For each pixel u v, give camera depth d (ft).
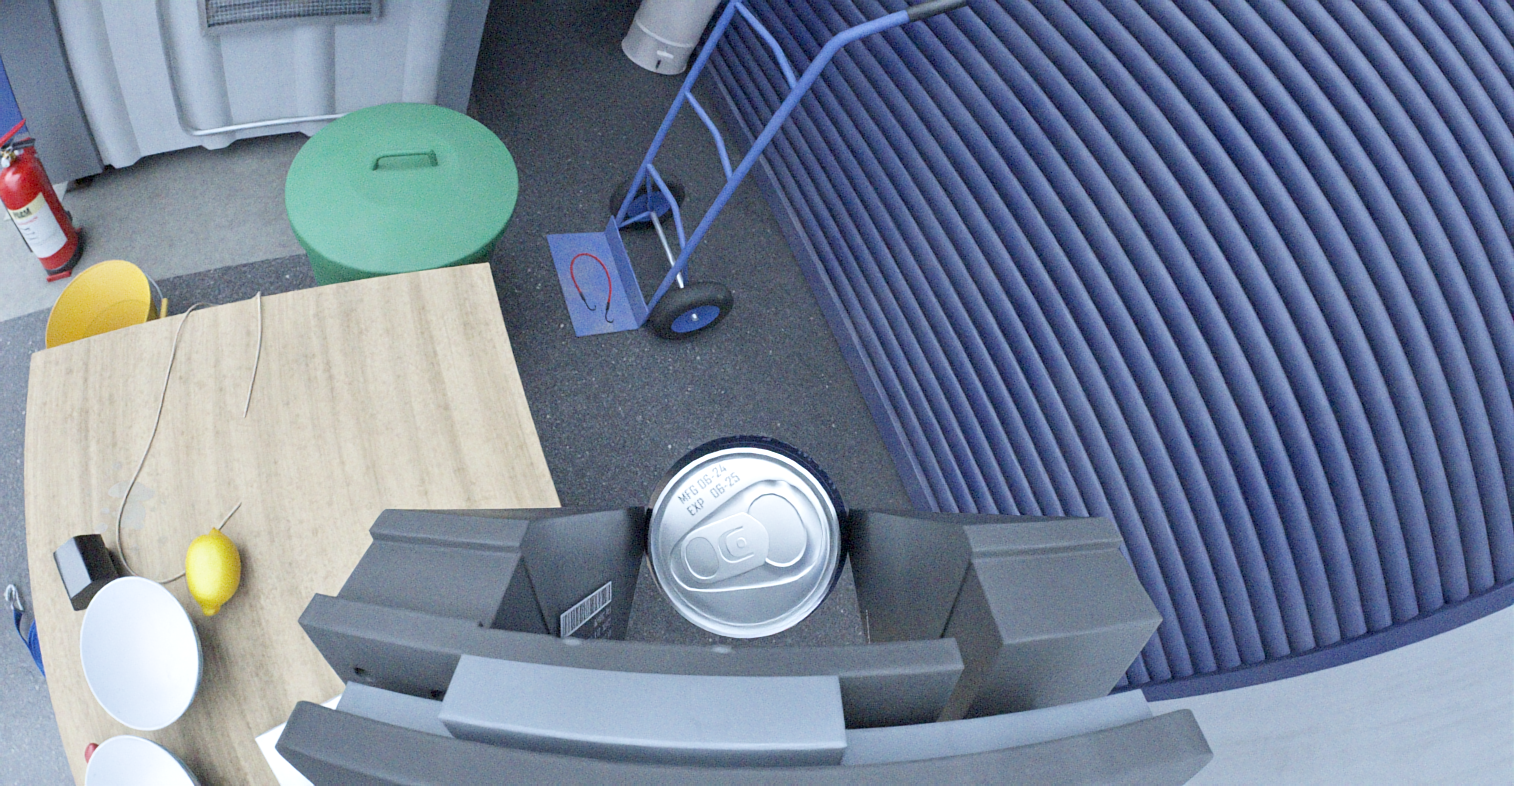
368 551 0.222
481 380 1.768
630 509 0.465
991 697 0.214
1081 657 0.203
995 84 4.580
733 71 7.542
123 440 1.033
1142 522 4.306
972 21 4.553
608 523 0.388
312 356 1.486
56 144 2.145
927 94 5.237
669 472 0.511
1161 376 4.004
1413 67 1.697
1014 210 4.784
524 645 0.177
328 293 1.586
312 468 1.369
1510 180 1.298
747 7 7.006
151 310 2.520
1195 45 3.044
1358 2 1.861
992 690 0.211
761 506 0.488
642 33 7.099
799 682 0.170
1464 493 1.914
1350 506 2.734
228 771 0.884
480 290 1.894
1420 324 2.156
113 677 0.733
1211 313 3.534
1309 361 2.949
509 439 1.738
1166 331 3.889
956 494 5.944
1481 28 1.078
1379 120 2.083
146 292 2.638
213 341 1.307
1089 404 4.591
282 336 1.449
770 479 0.489
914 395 6.188
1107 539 0.231
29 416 0.820
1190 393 3.788
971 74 4.752
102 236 2.871
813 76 3.160
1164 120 3.472
